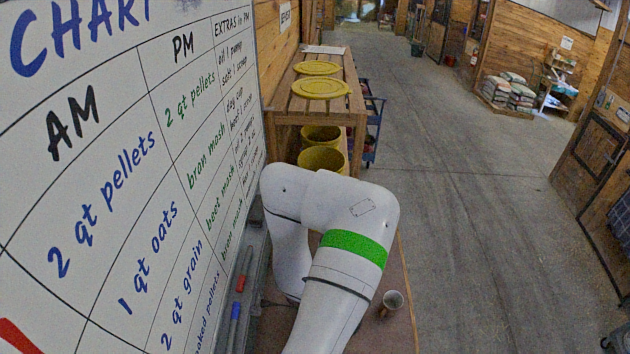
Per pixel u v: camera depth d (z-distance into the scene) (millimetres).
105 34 182
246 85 690
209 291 481
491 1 3898
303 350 327
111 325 200
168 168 343
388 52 7525
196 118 421
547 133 4136
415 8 8346
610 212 1711
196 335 402
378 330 847
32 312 105
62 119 151
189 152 406
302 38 1855
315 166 1473
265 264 1001
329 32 9894
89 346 160
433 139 3571
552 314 1549
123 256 240
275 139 1021
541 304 1642
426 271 1994
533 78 4810
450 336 1559
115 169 230
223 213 574
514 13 3921
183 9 318
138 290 260
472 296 1791
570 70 4318
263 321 862
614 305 1429
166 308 319
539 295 1711
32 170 122
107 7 173
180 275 371
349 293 364
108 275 210
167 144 337
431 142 3505
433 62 7075
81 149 178
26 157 115
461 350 1467
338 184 469
